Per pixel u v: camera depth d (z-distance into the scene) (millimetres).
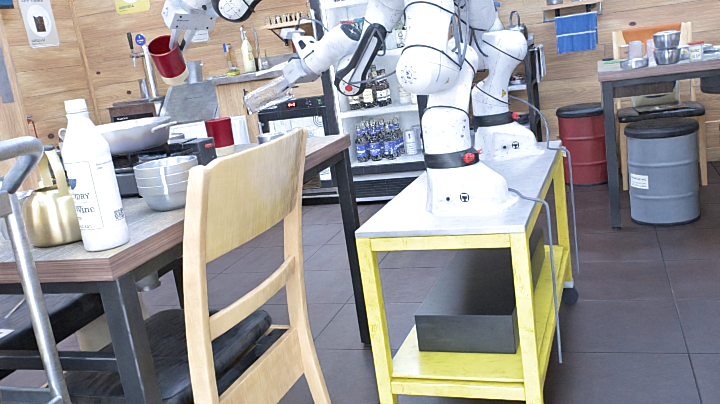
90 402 1361
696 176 3121
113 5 5265
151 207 1442
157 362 1449
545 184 1852
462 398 1940
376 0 1981
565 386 1924
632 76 2996
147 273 1243
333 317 2651
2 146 898
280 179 1375
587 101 4380
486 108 2156
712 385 1824
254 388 1438
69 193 1269
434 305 1785
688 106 3646
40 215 1247
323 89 4228
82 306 1888
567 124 4018
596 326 2257
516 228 1456
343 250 3490
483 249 2170
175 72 1904
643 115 3699
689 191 3102
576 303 2456
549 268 2211
